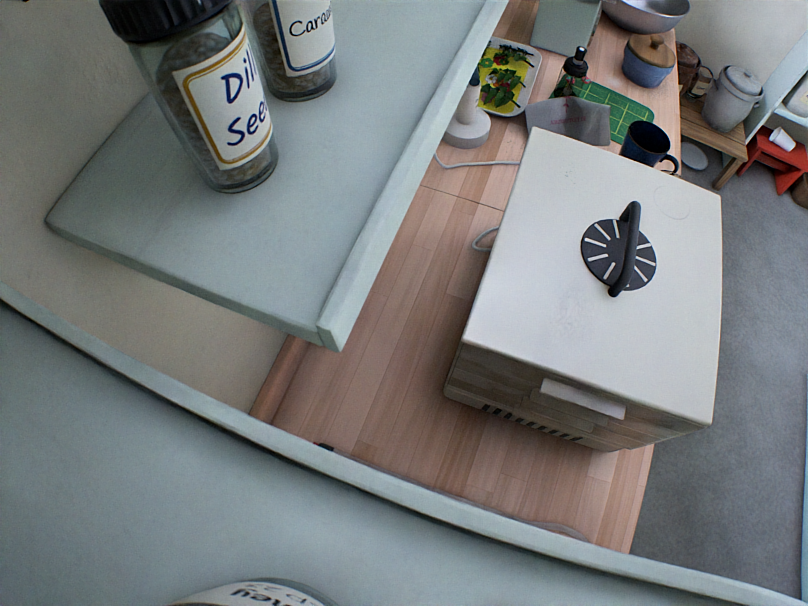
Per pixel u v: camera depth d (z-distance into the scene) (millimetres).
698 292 431
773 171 2021
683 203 483
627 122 894
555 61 986
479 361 445
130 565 137
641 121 750
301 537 144
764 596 119
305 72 216
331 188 208
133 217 203
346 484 153
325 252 193
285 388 643
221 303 196
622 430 488
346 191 208
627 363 399
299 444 147
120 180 214
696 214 476
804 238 1830
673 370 395
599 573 137
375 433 624
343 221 200
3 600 128
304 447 147
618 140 868
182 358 391
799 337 1599
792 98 1548
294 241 196
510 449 613
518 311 423
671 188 492
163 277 198
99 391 166
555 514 572
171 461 155
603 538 554
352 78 244
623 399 404
